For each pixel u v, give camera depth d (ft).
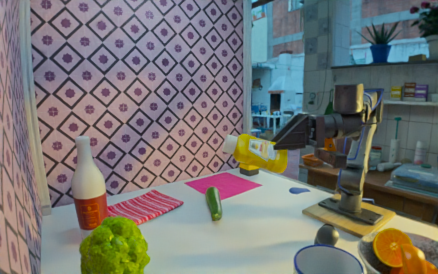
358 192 2.291
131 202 2.742
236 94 3.929
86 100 2.720
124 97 2.958
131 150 3.106
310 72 7.339
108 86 2.833
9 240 0.989
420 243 1.368
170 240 2.079
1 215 0.945
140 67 3.011
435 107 4.762
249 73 3.903
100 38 2.695
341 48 6.897
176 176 3.533
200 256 1.861
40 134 2.500
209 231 2.217
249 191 3.143
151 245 2.004
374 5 19.684
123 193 3.125
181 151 3.518
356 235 2.041
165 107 3.279
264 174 3.818
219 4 3.500
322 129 1.683
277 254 1.865
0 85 1.239
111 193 3.041
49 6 2.341
